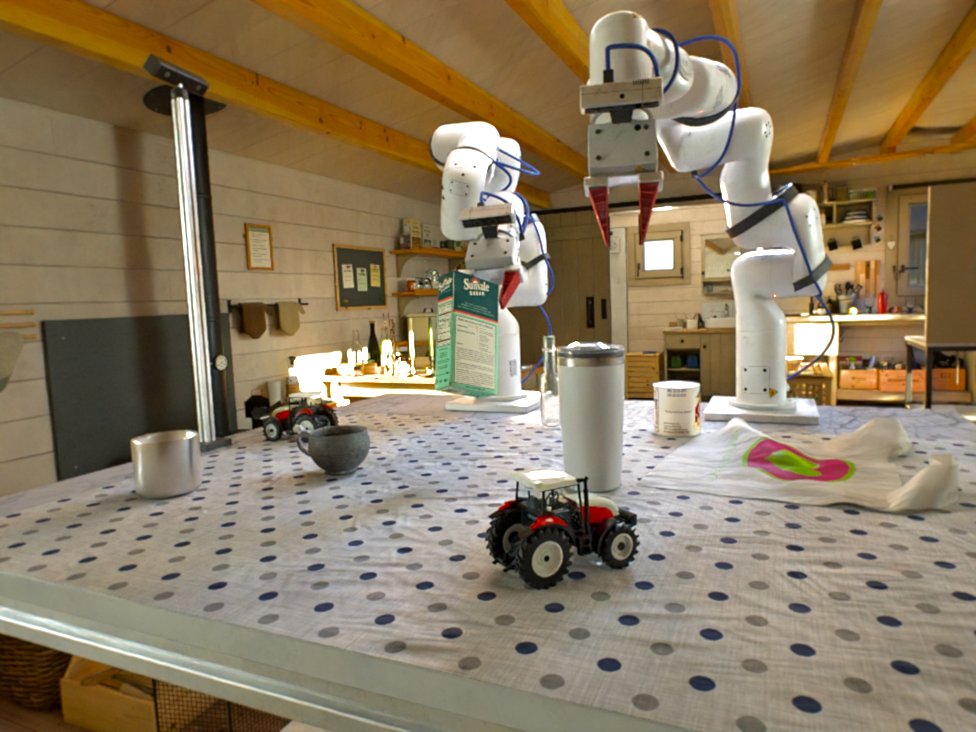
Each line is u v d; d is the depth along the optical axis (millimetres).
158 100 2518
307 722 508
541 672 432
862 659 433
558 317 5551
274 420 1214
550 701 406
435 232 5137
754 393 1272
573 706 400
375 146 3165
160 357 2837
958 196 4192
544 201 5413
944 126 5546
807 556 603
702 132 1121
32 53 2053
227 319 3178
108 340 2618
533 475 579
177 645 562
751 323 1263
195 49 2194
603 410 803
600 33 776
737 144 1095
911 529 659
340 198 4032
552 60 2858
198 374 1177
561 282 5508
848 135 5533
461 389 905
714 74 952
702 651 450
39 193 2398
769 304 1265
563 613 512
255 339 3387
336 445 925
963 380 5754
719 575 569
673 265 7029
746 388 1283
